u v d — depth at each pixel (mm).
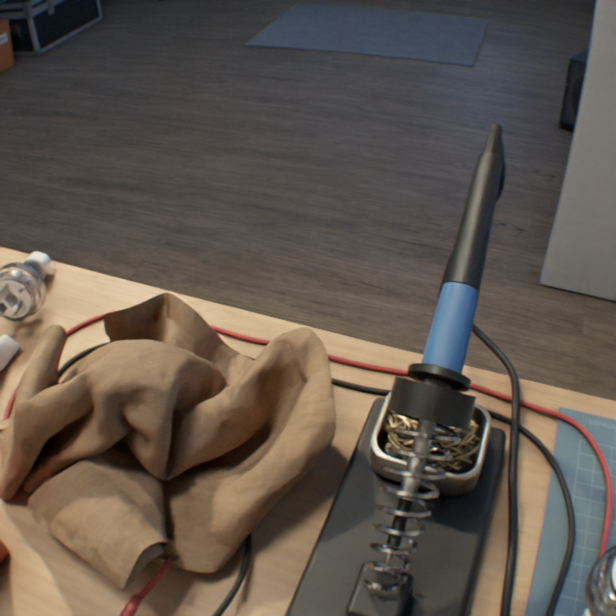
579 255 1520
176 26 3487
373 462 311
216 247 1828
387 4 3617
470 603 277
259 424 337
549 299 1591
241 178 2114
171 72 2912
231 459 342
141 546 255
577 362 1422
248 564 292
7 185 2198
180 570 298
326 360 319
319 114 2459
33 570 297
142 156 2279
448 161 2140
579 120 1301
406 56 2907
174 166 2205
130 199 2057
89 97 2760
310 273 1718
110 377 279
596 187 1385
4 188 2183
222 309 443
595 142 1317
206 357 386
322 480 336
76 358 410
